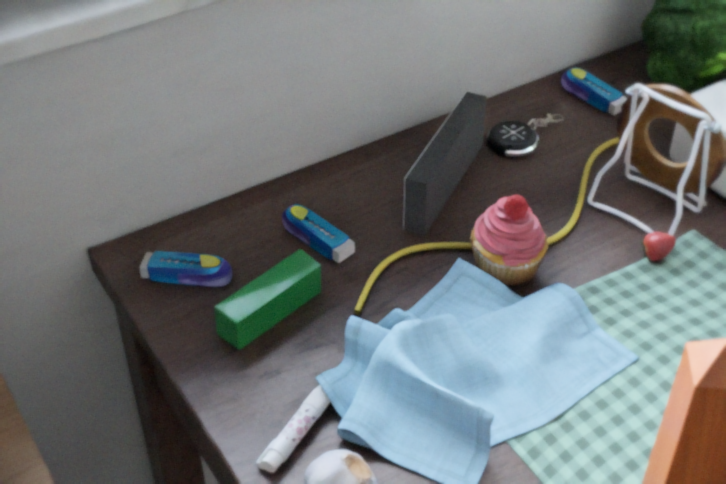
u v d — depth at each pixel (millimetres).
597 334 848
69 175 882
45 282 933
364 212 968
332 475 694
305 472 714
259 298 838
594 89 1090
